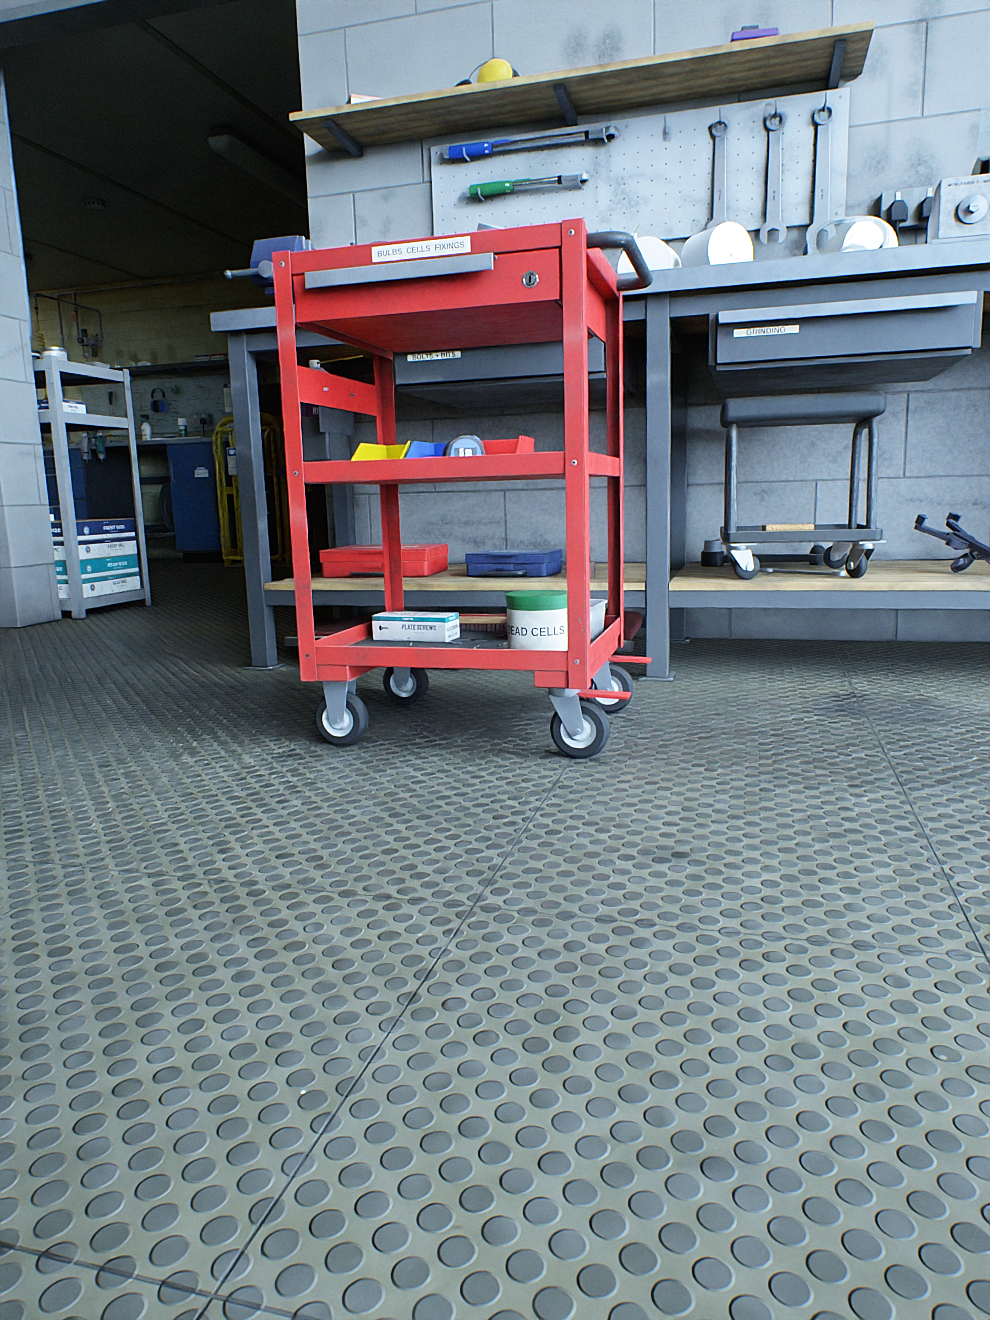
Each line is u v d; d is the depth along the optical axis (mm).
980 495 2422
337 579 2412
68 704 2045
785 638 2625
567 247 1332
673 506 2573
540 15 2509
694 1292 502
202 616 3562
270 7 3228
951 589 1914
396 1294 506
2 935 946
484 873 1066
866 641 2553
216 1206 573
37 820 1292
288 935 928
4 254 3266
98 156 4556
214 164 4710
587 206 2545
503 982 826
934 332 1821
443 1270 521
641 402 2618
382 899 1005
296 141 4430
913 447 2445
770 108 2378
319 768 1501
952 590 1915
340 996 811
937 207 1791
